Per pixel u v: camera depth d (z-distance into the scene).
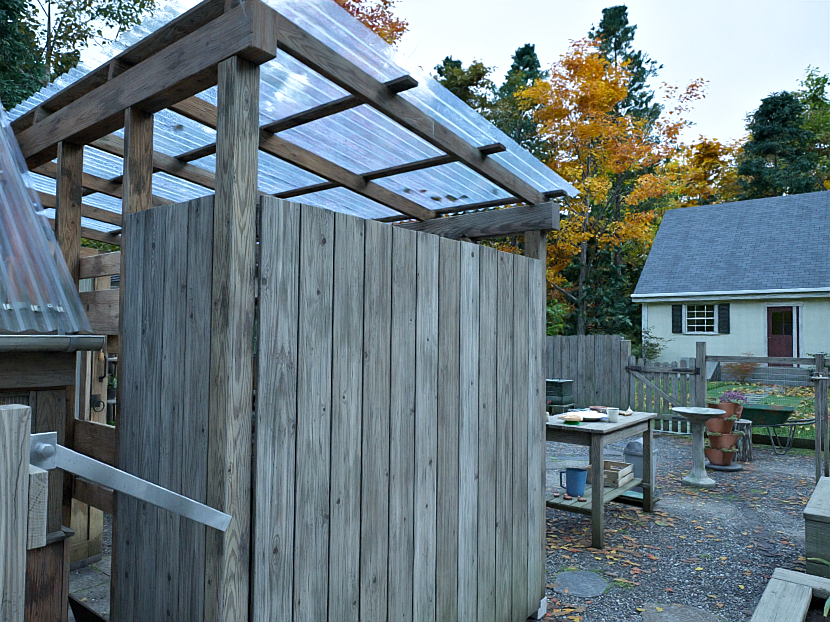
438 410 2.351
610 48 37.969
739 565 3.795
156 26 2.010
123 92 2.084
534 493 2.975
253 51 1.641
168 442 1.802
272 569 1.709
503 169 2.868
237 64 1.664
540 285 3.061
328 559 1.889
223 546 1.609
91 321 2.385
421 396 2.266
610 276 34.245
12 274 1.938
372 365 2.053
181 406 1.763
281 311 1.748
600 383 9.627
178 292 1.798
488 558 2.626
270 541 1.705
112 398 4.849
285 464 1.751
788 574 2.382
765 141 33.534
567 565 3.753
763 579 3.577
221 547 1.611
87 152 3.266
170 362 1.812
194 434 1.713
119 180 3.602
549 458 7.065
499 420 2.718
